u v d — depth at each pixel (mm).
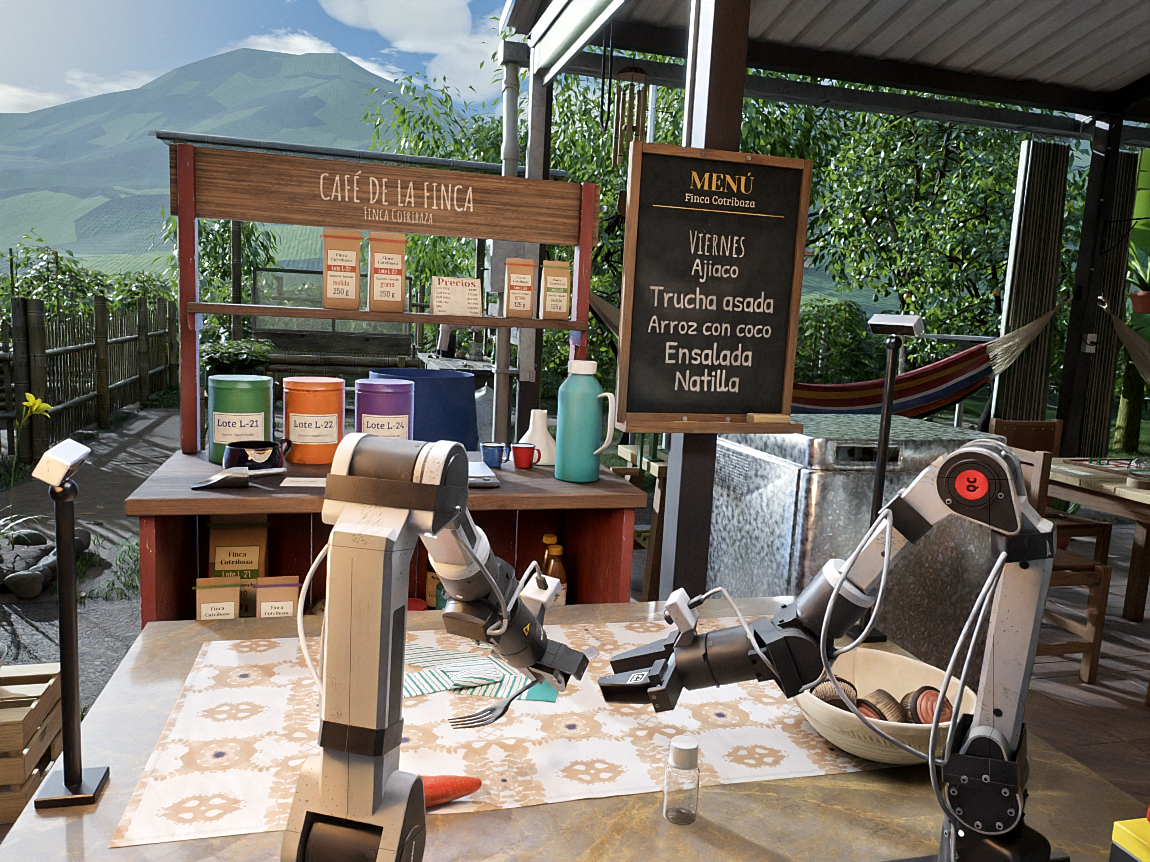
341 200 2036
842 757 1118
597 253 7903
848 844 934
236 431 1904
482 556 791
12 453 6094
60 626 921
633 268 2099
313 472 1870
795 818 977
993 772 739
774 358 2253
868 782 1062
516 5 4078
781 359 2259
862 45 4444
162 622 1453
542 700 1230
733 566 2707
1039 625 732
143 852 861
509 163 4135
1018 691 742
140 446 6840
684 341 2176
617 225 7869
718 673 882
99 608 3373
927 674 1224
